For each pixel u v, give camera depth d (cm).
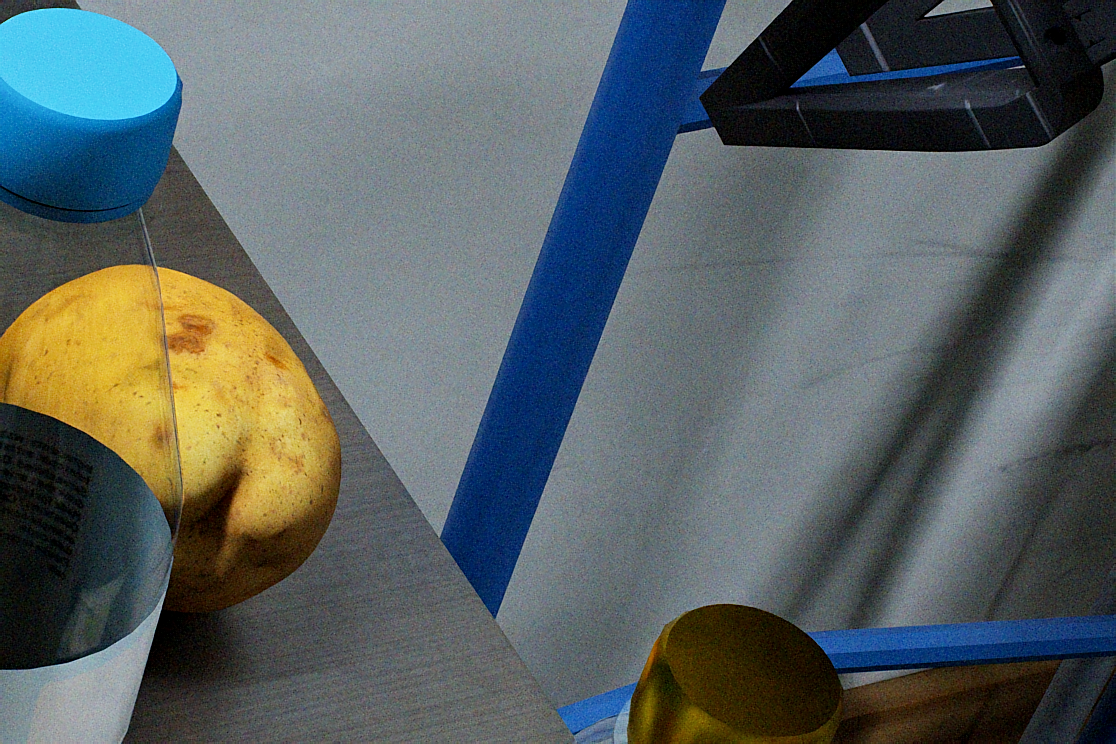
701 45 80.9
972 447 144.2
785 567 142.9
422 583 72.2
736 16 114.8
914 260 131.4
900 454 141.4
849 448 138.8
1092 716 121.2
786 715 45.9
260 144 106.6
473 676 70.2
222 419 64.8
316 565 71.6
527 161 114.3
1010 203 132.2
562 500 130.2
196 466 64.4
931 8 60.1
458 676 70.1
